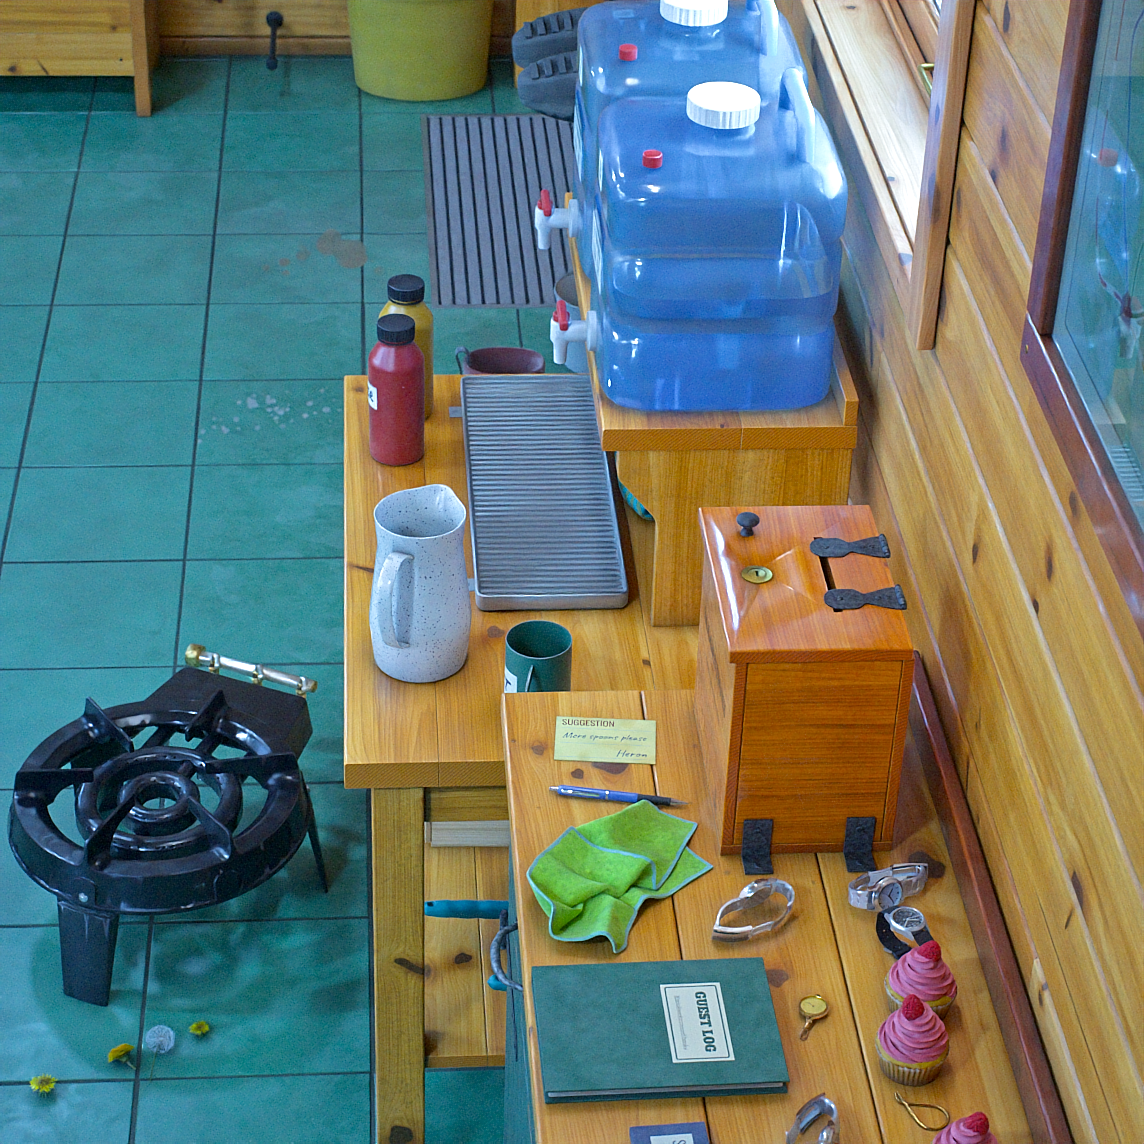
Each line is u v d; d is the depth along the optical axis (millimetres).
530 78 3923
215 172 5832
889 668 2472
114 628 4359
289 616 4404
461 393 3567
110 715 3808
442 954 3365
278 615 4406
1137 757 2015
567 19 4068
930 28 3172
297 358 5141
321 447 4864
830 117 3300
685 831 2607
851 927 2502
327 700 4212
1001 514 2438
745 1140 2267
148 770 3771
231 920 3767
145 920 3759
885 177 2951
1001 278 2425
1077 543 2189
